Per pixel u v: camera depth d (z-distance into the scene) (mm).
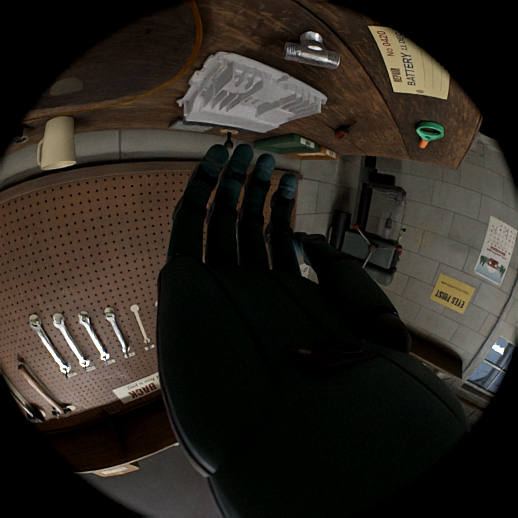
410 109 181
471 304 825
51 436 310
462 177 723
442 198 900
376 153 528
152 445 537
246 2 52
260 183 119
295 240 130
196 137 507
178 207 82
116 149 374
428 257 1090
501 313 577
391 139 352
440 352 1029
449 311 988
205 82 188
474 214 721
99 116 239
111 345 526
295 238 131
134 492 502
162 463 815
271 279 76
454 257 916
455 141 197
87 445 403
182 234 71
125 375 592
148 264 545
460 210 808
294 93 208
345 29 71
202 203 86
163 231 544
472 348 795
